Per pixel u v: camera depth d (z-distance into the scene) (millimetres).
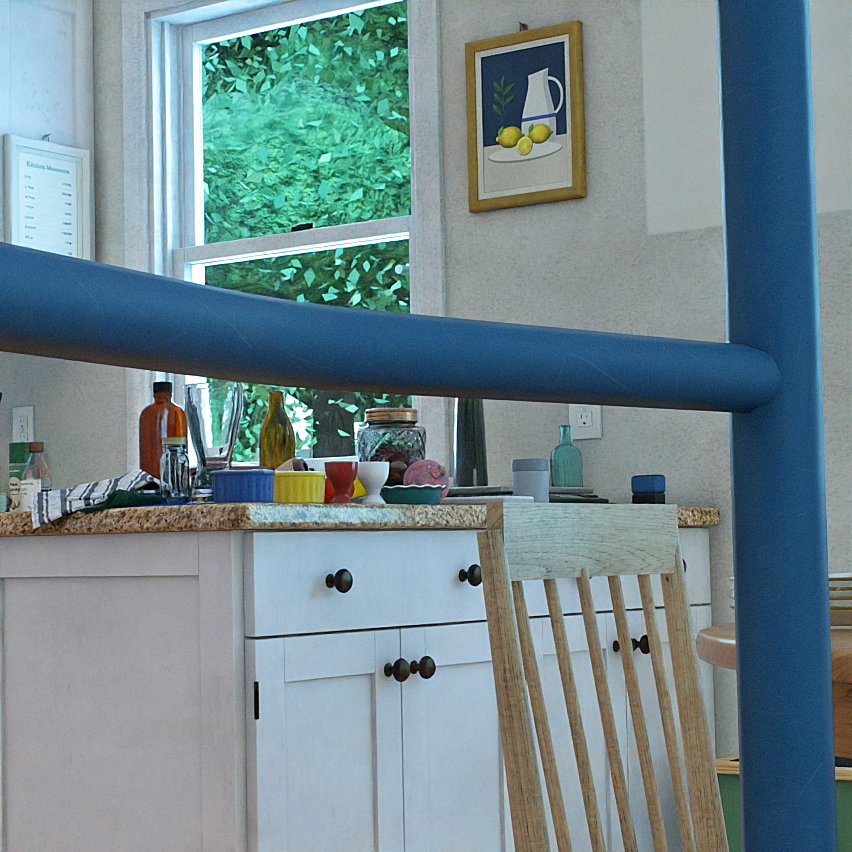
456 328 432
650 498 3594
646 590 2132
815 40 3595
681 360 484
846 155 3551
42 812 2820
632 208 3807
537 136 3929
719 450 3678
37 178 4507
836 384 3545
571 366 455
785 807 506
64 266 326
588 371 460
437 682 2961
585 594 2021
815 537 512
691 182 3734
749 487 514
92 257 4652
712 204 3706
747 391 503
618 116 3833
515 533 1892
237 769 2605
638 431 3781
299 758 2690
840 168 3557
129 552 2728
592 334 468
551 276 3910
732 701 3643
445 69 4082
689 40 3748
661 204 3770
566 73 3892
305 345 393
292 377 397
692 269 3726
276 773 2637
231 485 2640
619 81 3835
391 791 2841
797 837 504
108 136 4650
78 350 334
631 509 2107
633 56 3819
